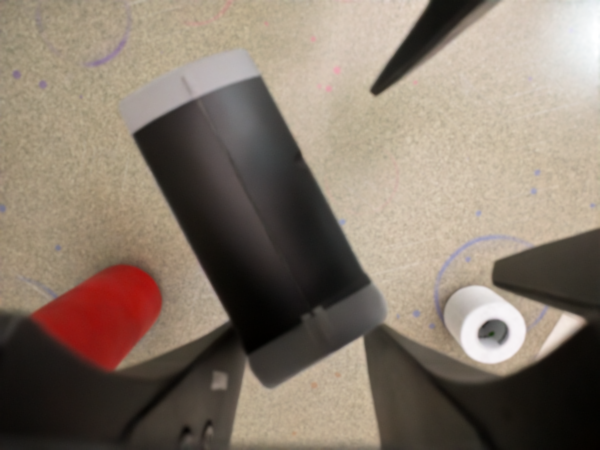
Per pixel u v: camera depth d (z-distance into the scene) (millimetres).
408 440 91
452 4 66
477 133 278
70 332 199
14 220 291
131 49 268
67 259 296
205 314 304
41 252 295
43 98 274
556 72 270
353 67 270
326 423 321
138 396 60
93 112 276
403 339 107
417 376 83
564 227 290
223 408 110
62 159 282
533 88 272
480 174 283
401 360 95
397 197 286
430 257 295
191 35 266
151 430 63
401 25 265
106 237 293
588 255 99
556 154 280
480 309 265
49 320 200
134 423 58
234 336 120
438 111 275
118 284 260
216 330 116
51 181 285
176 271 298
